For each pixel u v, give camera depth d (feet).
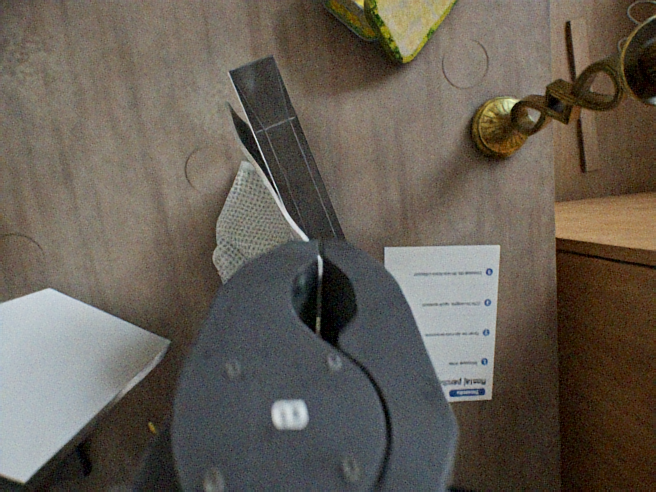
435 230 1.306
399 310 0.322
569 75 3.699
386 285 0.361
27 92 1.147
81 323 1.138
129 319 1.272
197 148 1.207
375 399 0.233
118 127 1.181
